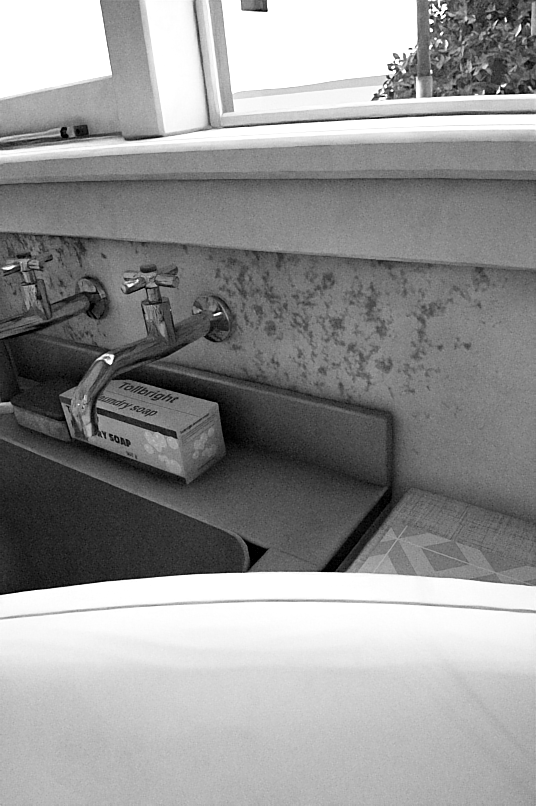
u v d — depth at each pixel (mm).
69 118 700
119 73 554
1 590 802
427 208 397
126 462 603
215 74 577
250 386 572
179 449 539
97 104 665
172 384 636
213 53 568
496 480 477
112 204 571
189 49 560
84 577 697
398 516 490
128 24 523
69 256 672
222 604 53
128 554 612
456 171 354
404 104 485
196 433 553
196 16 557
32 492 687
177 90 560
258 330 555
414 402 490
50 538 709
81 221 608
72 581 722
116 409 580
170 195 523
